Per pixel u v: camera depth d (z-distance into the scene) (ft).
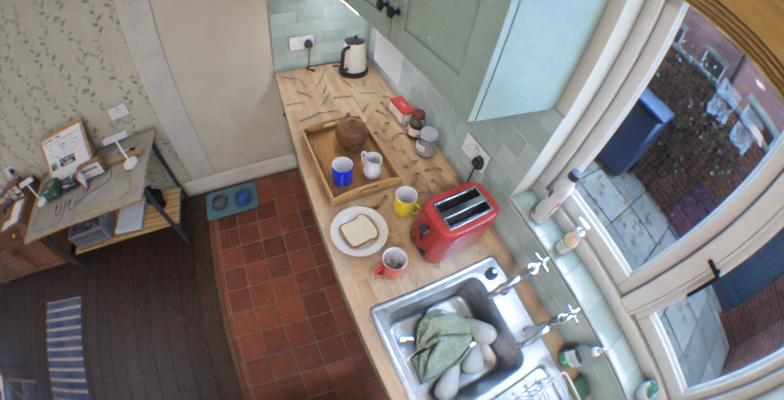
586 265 2.534
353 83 5.108
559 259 2.577
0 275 2.411
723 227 1.052
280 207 6.728
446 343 2.697
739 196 0.889
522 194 3.074
